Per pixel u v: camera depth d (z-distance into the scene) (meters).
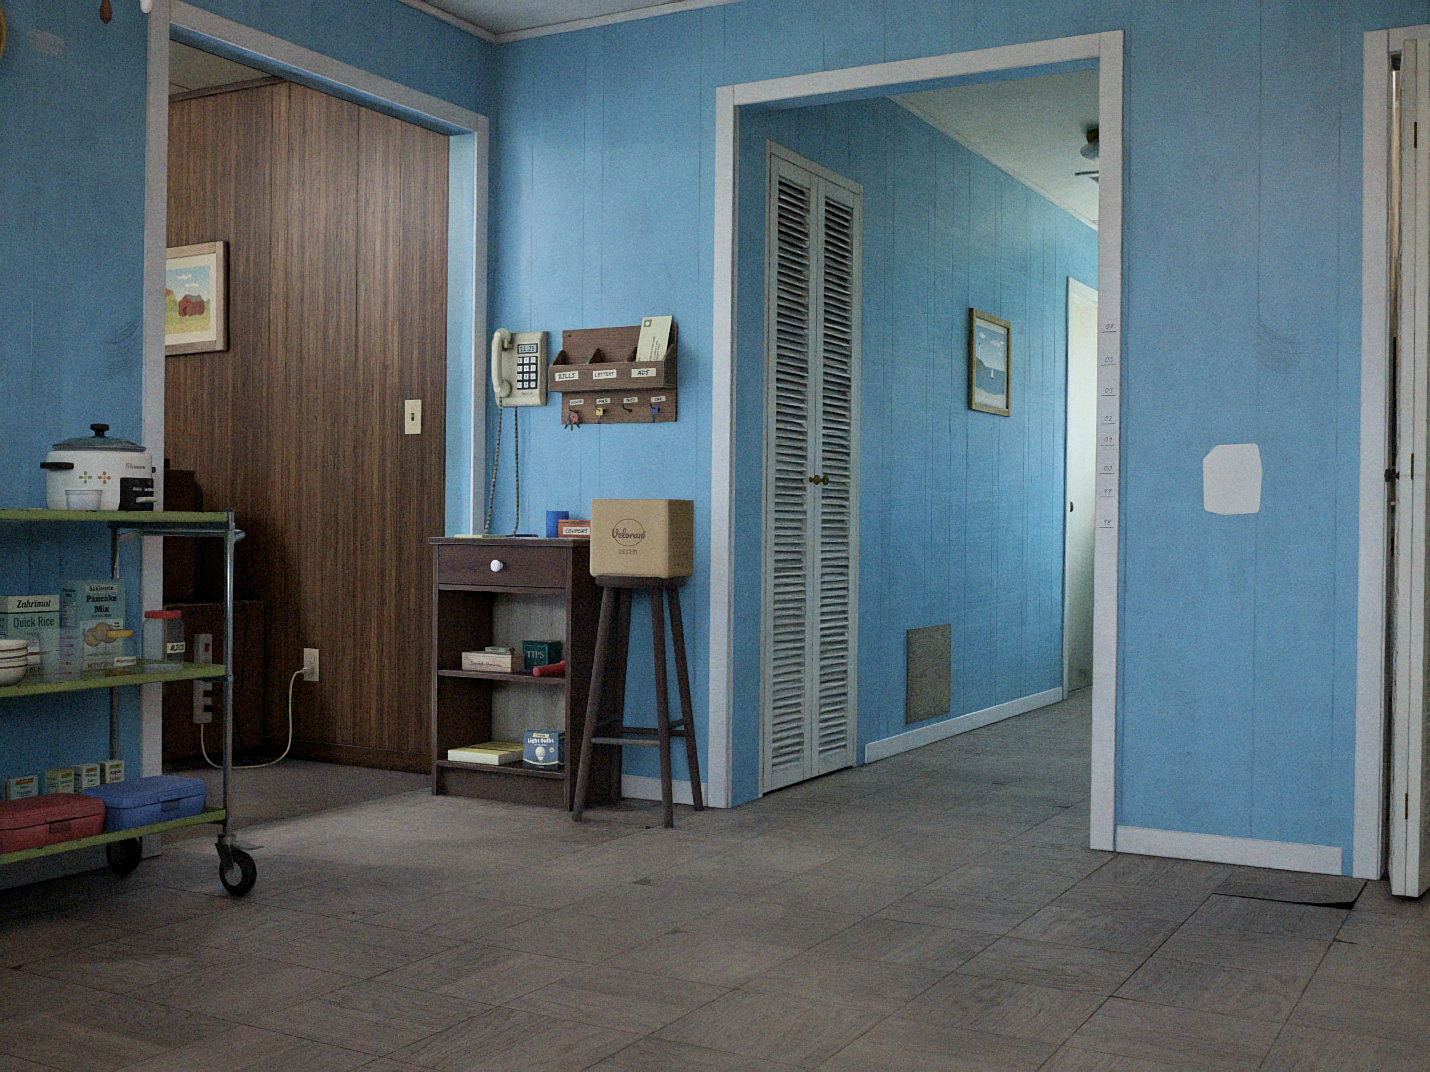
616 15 4.792
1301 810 3.838
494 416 5.044
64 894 3.451
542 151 4.950
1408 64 3.514
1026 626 7.140
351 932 3.173
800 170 4.997
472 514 4.964
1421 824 3.520
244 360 5.590
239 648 5.372
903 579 5.818
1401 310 3.535
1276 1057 2.471
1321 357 3.813
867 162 5.471
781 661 4.942
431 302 5.170
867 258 5.482
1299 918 3.367
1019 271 6.981
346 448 5.353
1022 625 7.088
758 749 4.799
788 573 4.967
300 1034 2.535
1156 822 4.012
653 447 4.751
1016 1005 2.738
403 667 5.232
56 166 3.588
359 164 5.324
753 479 4.744
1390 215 3.736
